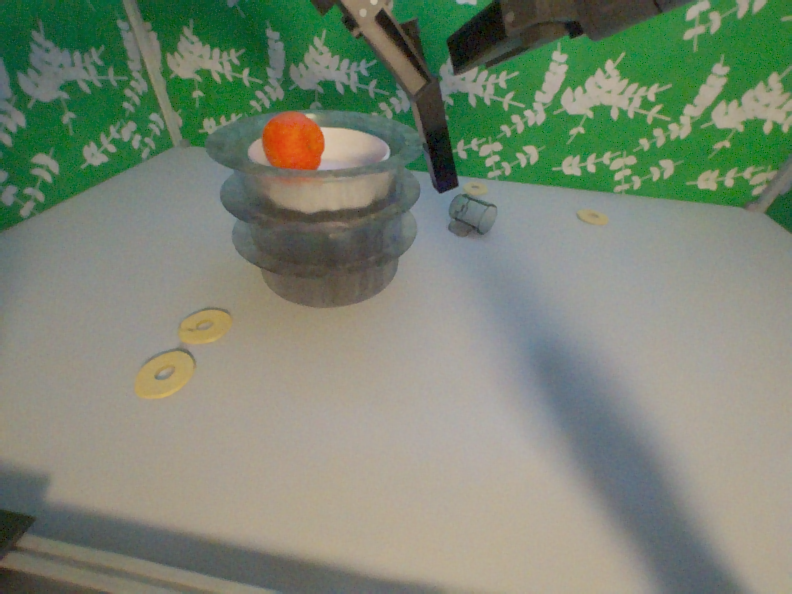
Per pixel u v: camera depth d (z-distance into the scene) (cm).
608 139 83.0
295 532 31.1
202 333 47.1
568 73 76.3
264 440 37.2
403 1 73.2
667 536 32.2
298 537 30.8
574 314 54.6
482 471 35.8
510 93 80.4
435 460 36.4
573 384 44.5
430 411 40.7
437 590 28.5
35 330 46.9
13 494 32.2
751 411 42.8
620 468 36.8
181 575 26.8
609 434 39.6
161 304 51.8
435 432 38.8
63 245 61.7
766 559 31.2
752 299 59.6
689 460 37.8
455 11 72.9
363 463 35.9
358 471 35.2
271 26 79.7
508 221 76.3
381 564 29.6
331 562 29.6
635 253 68.9
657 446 38.8
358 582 28.7
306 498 33.2
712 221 81.0
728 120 76.9
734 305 58.2
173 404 39.8
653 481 35.9
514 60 76.4
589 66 75.0
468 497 33.9
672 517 33.5
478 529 31.9
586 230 74.9
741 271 65.9
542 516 33.0
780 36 67.4
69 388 40.7
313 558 29.7
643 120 79.5
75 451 35.4
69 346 45.2
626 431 40.0
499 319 52.9
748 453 38.7
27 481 33.1
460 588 28.7
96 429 37.2
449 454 37.0
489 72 78.5
